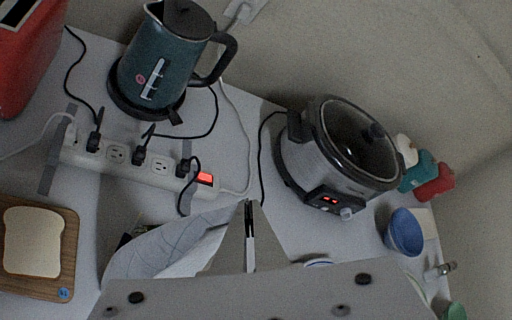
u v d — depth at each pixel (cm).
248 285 12.1
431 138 123.3
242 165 79.0
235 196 73.8
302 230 80.4
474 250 134.6
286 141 81.6
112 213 56.3
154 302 11.3
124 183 60.2
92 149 54.5
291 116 77.4
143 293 11.8
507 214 125.1
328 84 98.3
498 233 126.6
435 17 76.5
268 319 10.0
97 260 51.0
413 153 101.5
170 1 56.5
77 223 50.1
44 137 54.0
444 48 85.4
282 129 87.3
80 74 64.1
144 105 66.2
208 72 92.4
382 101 105.1
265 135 88.1
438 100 104.6
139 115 66.9
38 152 52.2
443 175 110.7
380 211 102.6
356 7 75.4
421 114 110.9
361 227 93.7
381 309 10.0
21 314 39.2
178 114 69.6
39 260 42.5
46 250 43.9
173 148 70.1
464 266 136.5
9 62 39.6
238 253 16.6
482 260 129.6
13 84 43.7
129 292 11.9
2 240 40.9
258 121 89.0
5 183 46.2
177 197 65.6
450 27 78.8
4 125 49.7
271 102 104.3
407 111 109.5
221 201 71.1
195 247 23.6
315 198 79.2
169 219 62.4
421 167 105.4
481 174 141.4
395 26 79.9
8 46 37.6
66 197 52.4
